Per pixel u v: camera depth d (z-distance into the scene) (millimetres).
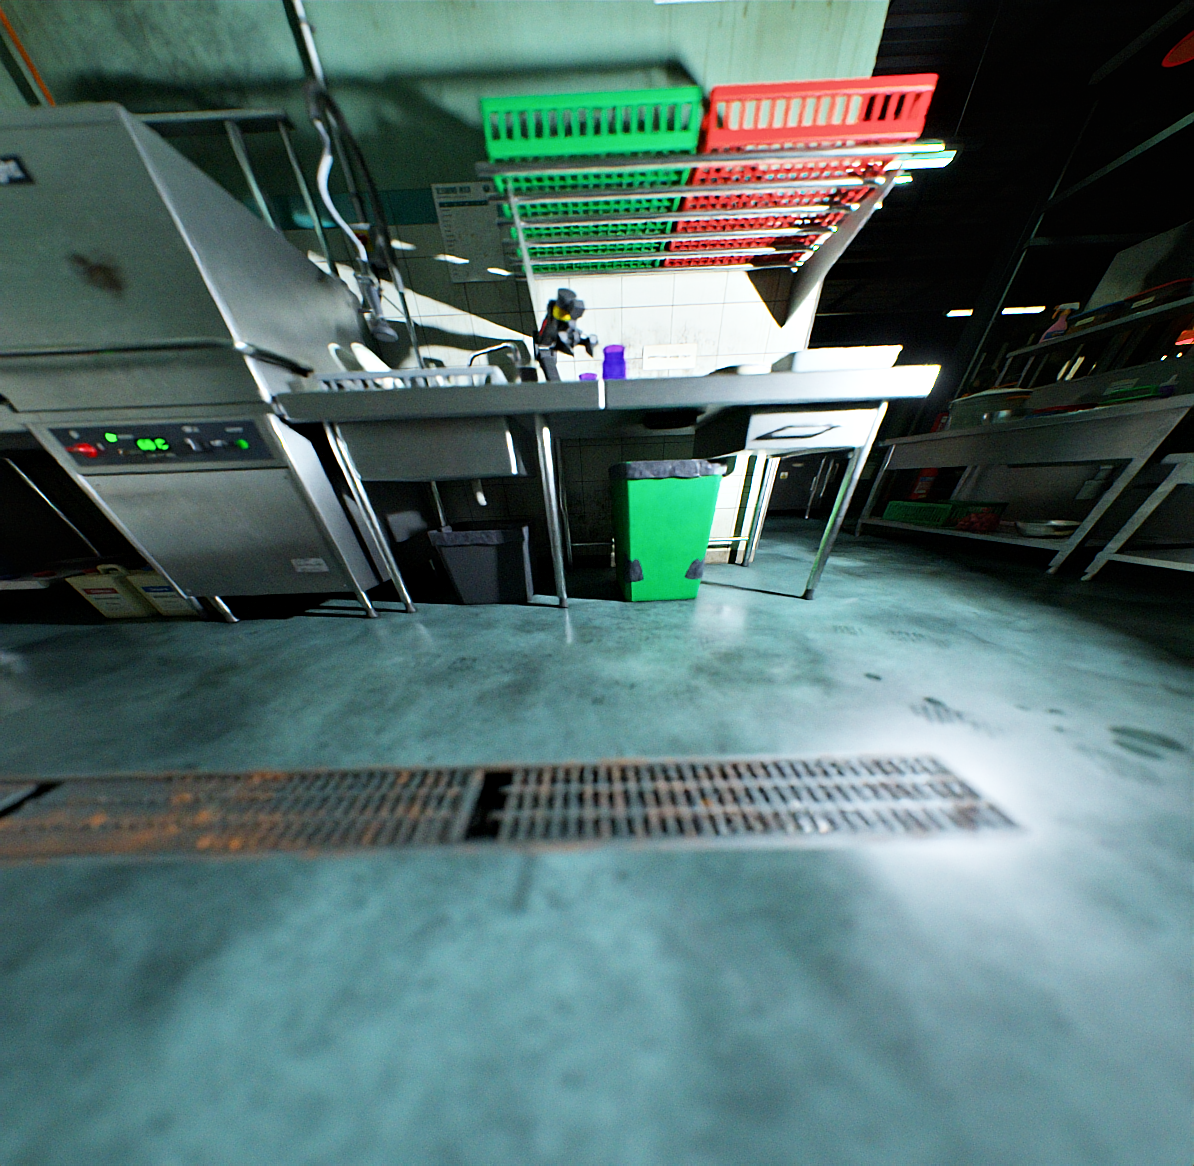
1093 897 371
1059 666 800
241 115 968
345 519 1100
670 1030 291
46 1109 265
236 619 1279
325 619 1271
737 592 1402
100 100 1001
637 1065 275
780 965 328
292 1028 300
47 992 328
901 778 525
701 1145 241
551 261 1119
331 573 1117
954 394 2908
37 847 468
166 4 914
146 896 404
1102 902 366
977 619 1067
